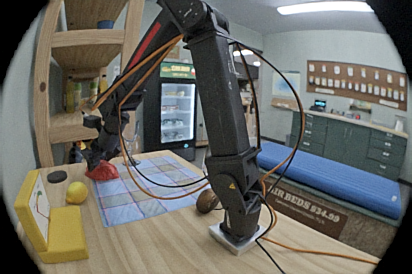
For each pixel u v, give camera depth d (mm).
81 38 521
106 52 907
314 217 1290
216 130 277
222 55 260
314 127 3038
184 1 241
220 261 261
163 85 2764
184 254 274
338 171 1419
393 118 2074
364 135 2248
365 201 957
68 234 227
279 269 228
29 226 151
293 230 329
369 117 2533
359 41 2332
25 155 409
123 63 657
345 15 1930
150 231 323
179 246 292
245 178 261
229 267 248
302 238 301
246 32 3908
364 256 203
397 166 1720
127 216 356
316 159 1739
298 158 1759
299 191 1416
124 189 465
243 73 9462
